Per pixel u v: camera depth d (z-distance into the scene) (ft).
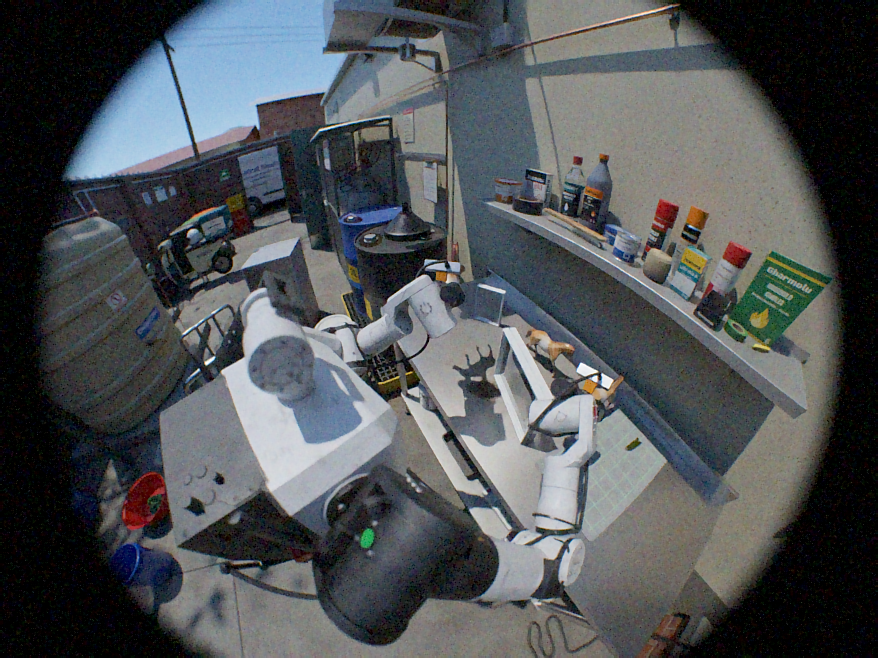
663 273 1.608
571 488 1.137
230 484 0.586
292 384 0.731
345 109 10.553
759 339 1.110
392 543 0.529
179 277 10.410
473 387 2.928
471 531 0.566
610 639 0.913
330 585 0.484
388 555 0.509
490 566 0.624
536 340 2.993
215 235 9.972
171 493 0.499
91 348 3.004
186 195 13.295
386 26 2.210
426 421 4.971
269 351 0.627
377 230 5.504
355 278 7.023
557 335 3.561
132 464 3.737
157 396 4.794
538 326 3.709
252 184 20.642
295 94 22.461
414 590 0.470
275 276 0.852
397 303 1.769
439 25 2.113
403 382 5.097
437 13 2.107
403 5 1.892
